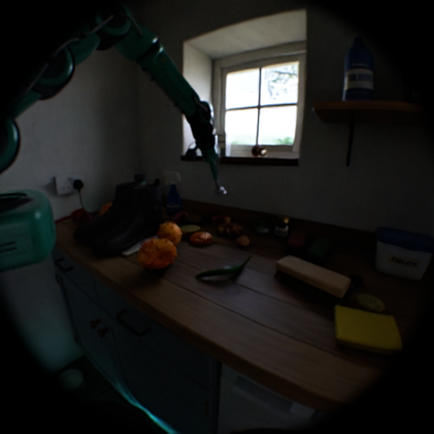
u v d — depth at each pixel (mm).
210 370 425
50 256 955
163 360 520
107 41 349
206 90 1169
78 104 944
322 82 679
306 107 730
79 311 898
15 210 262
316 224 782
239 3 759
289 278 537
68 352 1073
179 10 923
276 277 541
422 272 481
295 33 828
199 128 585
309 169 773
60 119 890
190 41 949
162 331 484
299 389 261
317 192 774
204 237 729
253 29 828
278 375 281
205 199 1086
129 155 1247
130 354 660
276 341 343
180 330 385
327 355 310
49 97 326
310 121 733
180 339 448
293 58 943
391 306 413
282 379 275
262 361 305
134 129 1242
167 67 457
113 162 1168
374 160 645
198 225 902
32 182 842
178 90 500
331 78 660
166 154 1176
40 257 272
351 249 712
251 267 589
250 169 908
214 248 705
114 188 1203
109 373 894
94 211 1123
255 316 404
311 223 792
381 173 641
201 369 432
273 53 972
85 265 596
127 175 1261
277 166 841
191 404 515
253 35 879
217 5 812
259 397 358
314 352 317
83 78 931
